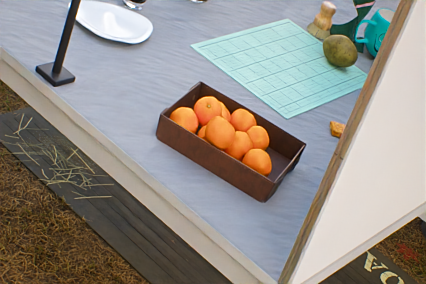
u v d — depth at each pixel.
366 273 3.398
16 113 3.391
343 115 2.432
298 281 1.804
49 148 3.297
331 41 2.611
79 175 3.239
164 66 2.295
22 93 2.104
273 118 2.288
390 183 1.943
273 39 2.630
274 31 2.674
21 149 3.238
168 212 1.931
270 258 1.850
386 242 3.601
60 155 3.281
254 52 2.524
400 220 2.177
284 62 2.542
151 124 2.072
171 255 3.083
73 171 3.244
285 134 2.147
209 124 1.981
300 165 2.163
